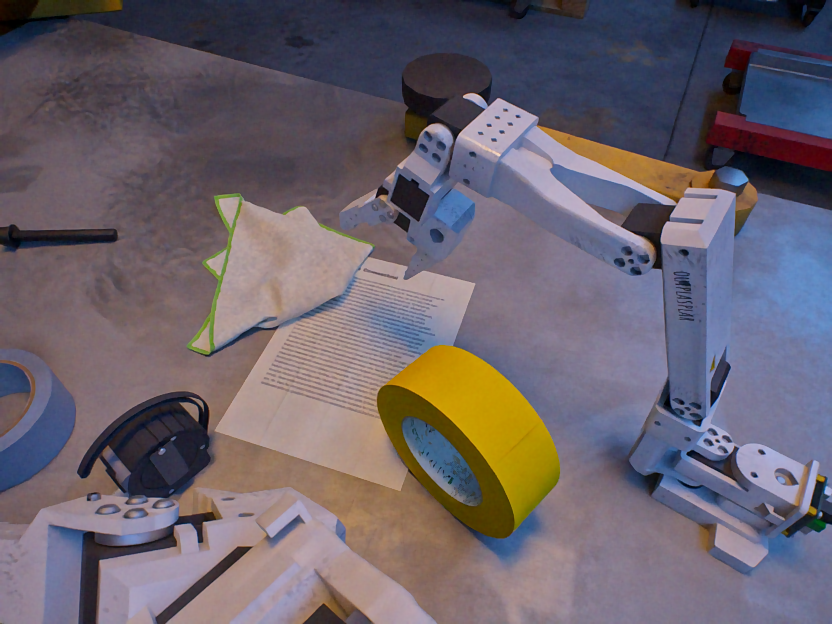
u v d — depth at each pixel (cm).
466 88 69.9
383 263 63.7
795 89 190.7
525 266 63.6
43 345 56.3
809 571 43.8
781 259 64.6
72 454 49.2
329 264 59.9
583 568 43.7
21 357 50.0
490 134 34.7
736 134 170.9
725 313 36.3
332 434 50.5
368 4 258.6
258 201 70.2
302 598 12.8
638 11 255.9
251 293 59.7
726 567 43.9
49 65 89.8
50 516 16.6
